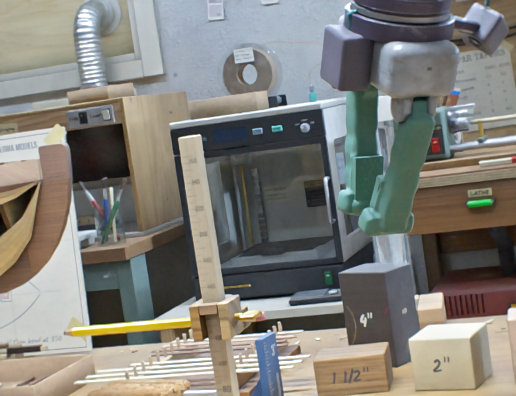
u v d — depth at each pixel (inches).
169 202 123.71
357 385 45.63
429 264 124.70
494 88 122.16
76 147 130.65
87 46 131.13
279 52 129.49
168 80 133.61
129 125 116.25
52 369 55.88
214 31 131.35
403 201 30.75
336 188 110.83
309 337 57.57
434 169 105.72
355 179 32.22
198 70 132.43
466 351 43.83
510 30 121.04
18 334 62.04
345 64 29.43
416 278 128.10
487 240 123.98
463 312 106.79
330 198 109.83
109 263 111.89
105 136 129.86
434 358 44.41
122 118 115.74
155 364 51.44
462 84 123.07
